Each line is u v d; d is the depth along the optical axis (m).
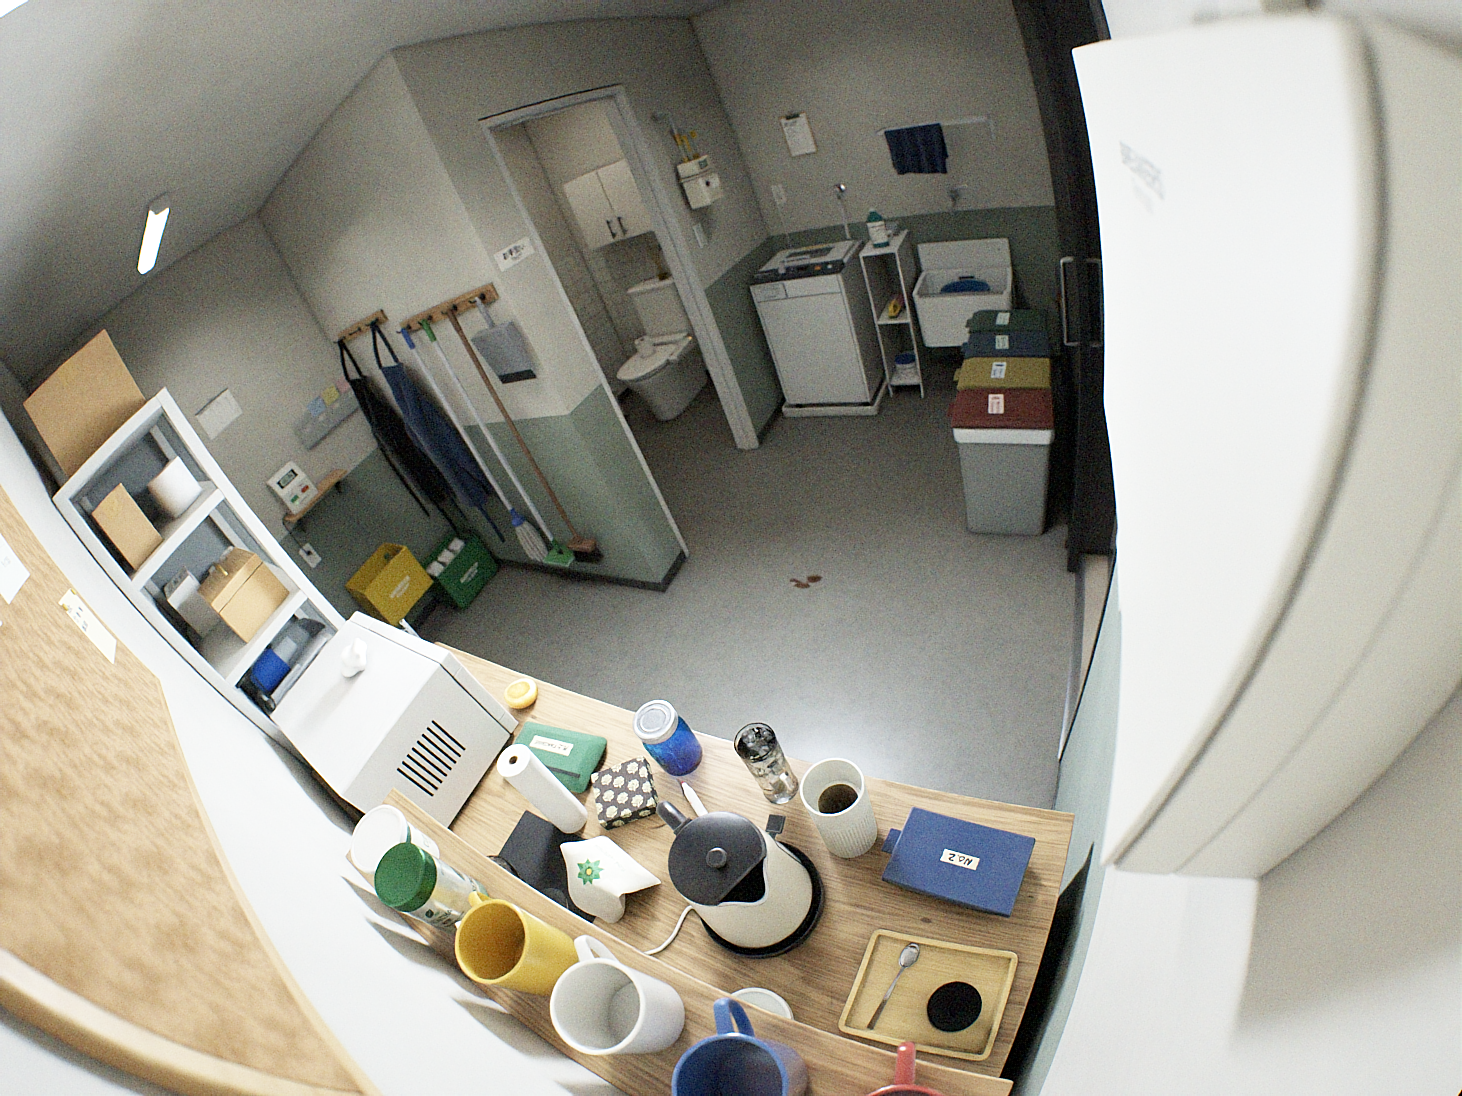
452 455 2.450
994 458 1.934
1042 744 1.491
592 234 3.501
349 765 0.835
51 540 0.478
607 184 3.177
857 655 2.007
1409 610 0.059
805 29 2.206
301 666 1.549
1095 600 1.766
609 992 0.402
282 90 0.996
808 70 2.379
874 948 0.613
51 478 0.781
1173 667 0.162
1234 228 0.089
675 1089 0.273
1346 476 0.060
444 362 2.063
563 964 0.423
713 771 0.924
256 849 0.367
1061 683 1.607
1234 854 0.148
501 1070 0.268
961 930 0.595
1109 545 1.841
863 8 2.001
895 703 1.806
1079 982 0.414
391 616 2.671
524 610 2.875
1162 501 0.206
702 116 2.566
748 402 3.137
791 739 1.847
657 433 3.821
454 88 1.416
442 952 0.483
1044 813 0.666
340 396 2.553
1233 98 0.064
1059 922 0.674
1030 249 2.540
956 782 1.522
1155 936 0.264
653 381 3.620
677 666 2.262
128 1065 0.051
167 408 0.855
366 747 0.856
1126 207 0.228
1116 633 0.815
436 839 0.605
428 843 0.578
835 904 0.688
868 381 3.049
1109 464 1.640
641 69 2.136
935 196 2.602
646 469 2.450
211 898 0.196
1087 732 0.977
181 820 0.251
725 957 0.675
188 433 0.906
